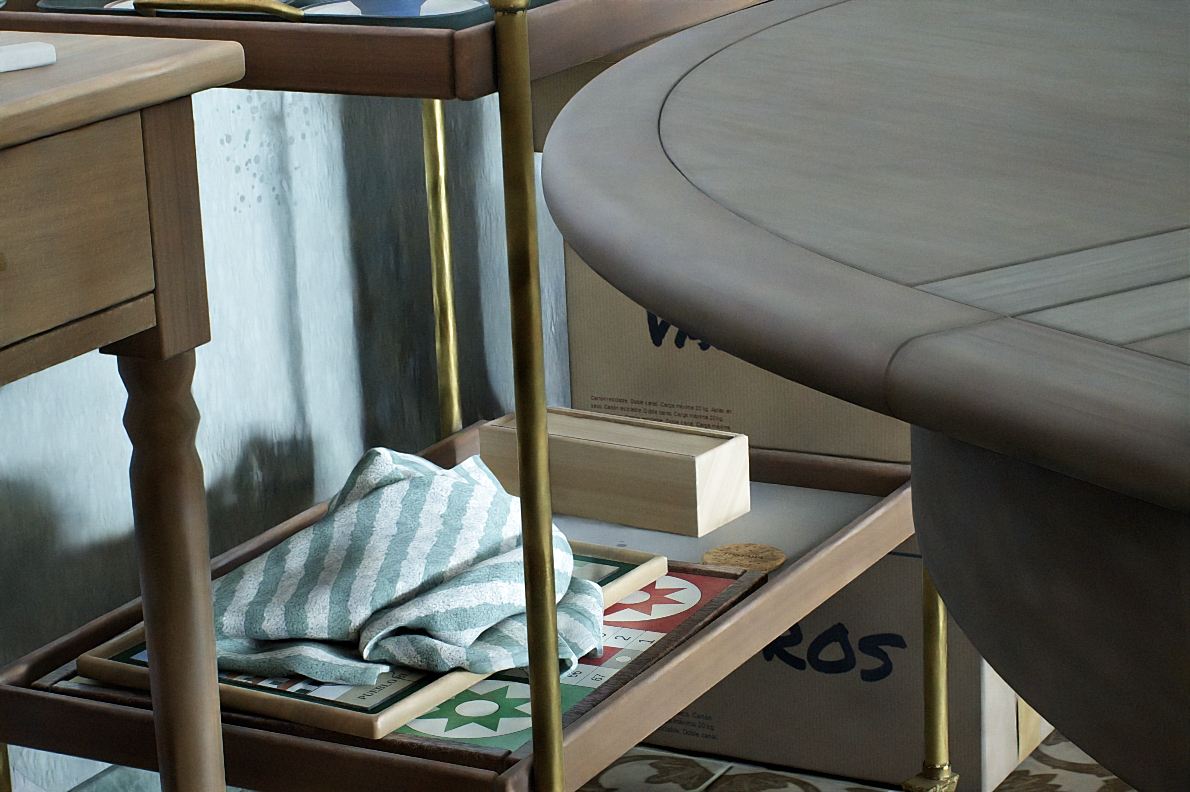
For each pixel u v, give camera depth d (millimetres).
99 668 1895
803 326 784
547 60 1661
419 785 1732
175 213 1600
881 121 1040
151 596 1655
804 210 905
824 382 775
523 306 1638
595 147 1017
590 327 2408
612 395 2417
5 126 1436
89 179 1532
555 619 1693
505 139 1615
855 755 2394
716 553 2122
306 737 1811
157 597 1653
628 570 2044
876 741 2380
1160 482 673
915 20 1259
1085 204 896
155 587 1651
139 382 1618
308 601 1872
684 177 963
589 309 2404
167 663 1662
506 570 1882
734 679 2428
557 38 1668
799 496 2260
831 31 1240
